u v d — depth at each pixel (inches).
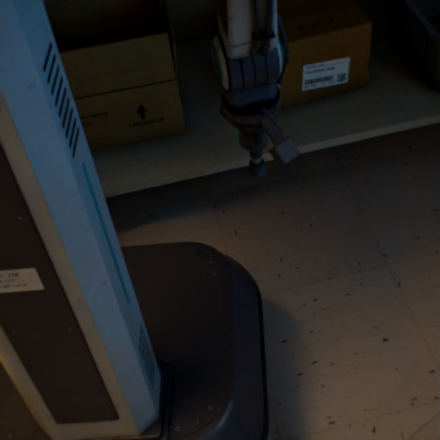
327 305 53.60
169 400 37.61
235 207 61.67
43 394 32.55
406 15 58.35
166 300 42.43
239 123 31.95
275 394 48.95
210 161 54.21
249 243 58.66
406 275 54.76
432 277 54.38
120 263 30.27
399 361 49.71
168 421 36.76
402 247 56.70
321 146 54.83
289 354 51.01
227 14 26.68
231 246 58.64
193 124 57.49
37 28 21.34
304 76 56.12
